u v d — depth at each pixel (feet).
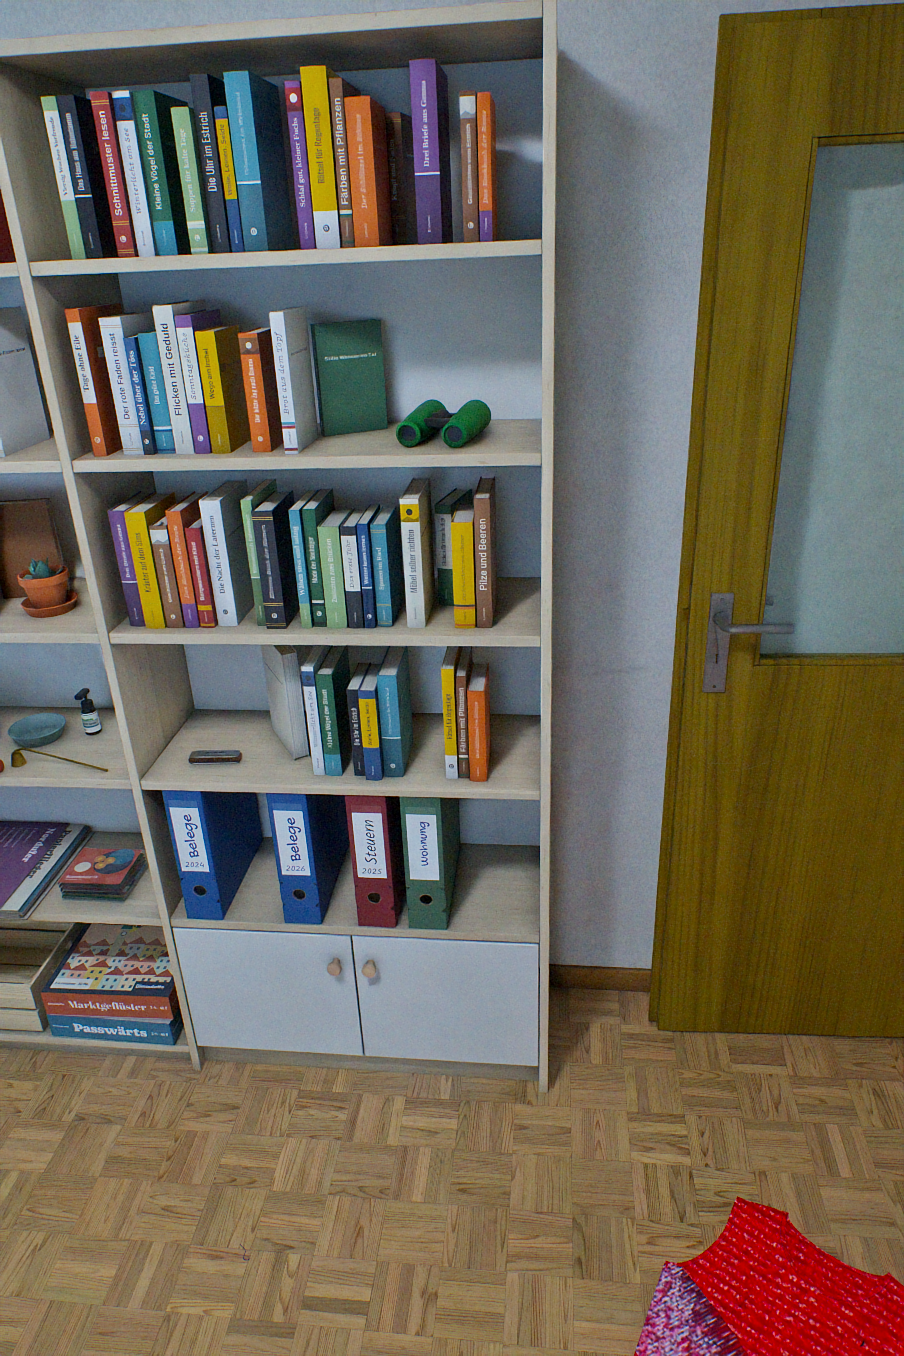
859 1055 6.788
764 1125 6.291
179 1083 6.804
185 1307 5.358
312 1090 6.700
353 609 5.257
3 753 6.215
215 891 6.161
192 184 4.378
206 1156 6.246
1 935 7.776
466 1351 5.086
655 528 5.844
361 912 6.100
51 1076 6.909
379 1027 6.504
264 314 5.470
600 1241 5.612
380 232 4.466
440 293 5.314
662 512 5.795
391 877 5.948
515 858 6.755
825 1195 5.820
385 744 5.645
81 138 4.382
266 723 6.456
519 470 5.702
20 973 7.519
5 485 6.120
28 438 5.356
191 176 4.363
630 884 7.047
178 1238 5.735
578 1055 6.890
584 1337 5.127
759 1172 5.980
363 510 5.378
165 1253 5.652
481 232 4.346
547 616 5.029
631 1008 7.287
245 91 4.225
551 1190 5.924
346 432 5.328
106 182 4.430
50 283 4.738
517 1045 6.433
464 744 5.591
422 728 6.299
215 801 6.096
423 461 4.748
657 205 5.071
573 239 5.189
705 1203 5.804
